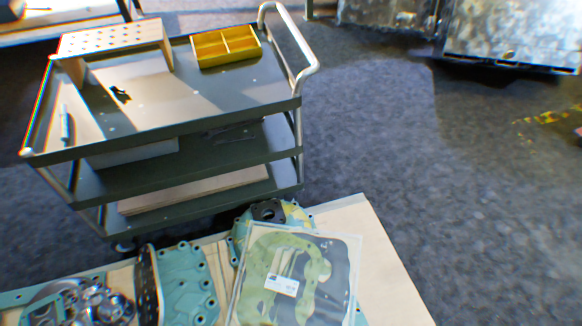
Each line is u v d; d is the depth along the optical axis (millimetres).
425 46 2044
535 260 1153
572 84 1761
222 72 1027
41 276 1177
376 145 1527
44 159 807
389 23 1939
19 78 1970
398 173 1418
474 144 1510
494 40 1436
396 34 2146
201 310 885
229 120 890
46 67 2036
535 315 1040
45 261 1213
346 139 1558
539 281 1107
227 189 1207
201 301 898
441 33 1682
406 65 1922
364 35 2151
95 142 817
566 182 1359
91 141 851
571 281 1103
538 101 1683
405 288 959
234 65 1050
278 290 895
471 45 1460
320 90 1801
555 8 1354
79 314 828
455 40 1471
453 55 1727
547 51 1394
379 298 944
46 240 1268
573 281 1103
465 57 1909
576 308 1049
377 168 1440
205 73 1027
